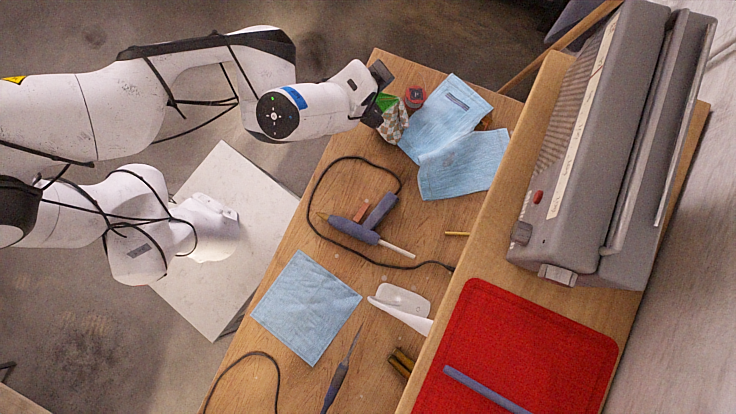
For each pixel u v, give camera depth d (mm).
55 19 2008
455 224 900
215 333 1060
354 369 864
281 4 1910
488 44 1781
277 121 540
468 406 390
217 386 883
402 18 1840
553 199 318
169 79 501
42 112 415
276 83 591
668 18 311
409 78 972
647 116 299
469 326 403
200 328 1066
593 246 285
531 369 391
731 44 432
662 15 310
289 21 1890
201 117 1841
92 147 457
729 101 405
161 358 1662
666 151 292
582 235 287
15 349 1724
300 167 1756
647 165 291
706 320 314
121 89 462
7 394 1542
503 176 429
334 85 617
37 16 2020
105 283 1741
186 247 882
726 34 464
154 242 737
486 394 382
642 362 363
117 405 1643
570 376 387
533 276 408
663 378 331
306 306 895
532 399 386
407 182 927
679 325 339
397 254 900
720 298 310
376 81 613
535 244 324
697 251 356
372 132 956
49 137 424
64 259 1777
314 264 911
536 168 408
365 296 889
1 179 428
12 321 1747
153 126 496
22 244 562
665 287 377
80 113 434
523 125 437
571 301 401
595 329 395
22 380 1697
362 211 902
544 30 1749
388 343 867
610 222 291
